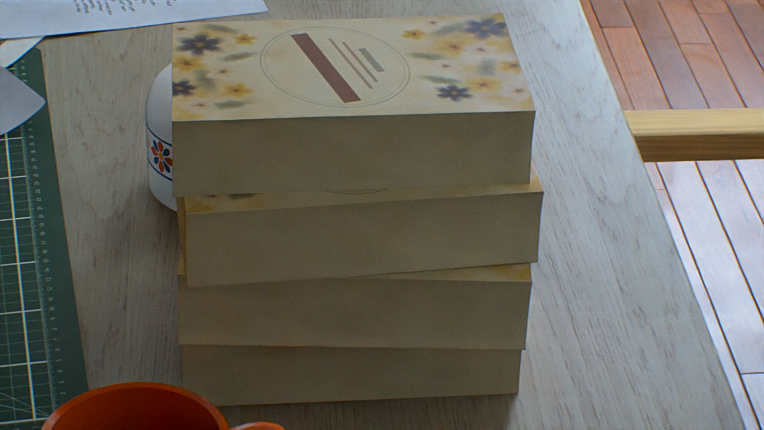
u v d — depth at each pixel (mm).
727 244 2533
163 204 1160
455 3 1410
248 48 978
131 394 840
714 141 2176
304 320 958
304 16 1388
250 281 937
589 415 984
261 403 989
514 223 948
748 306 2407
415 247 945
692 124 2189
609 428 975
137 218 1146
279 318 958
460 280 944
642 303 1073
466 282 945
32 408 978
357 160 932
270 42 985
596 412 986
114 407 841
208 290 951
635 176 1195
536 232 952
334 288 949
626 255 1116
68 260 1100
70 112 1259
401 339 962
